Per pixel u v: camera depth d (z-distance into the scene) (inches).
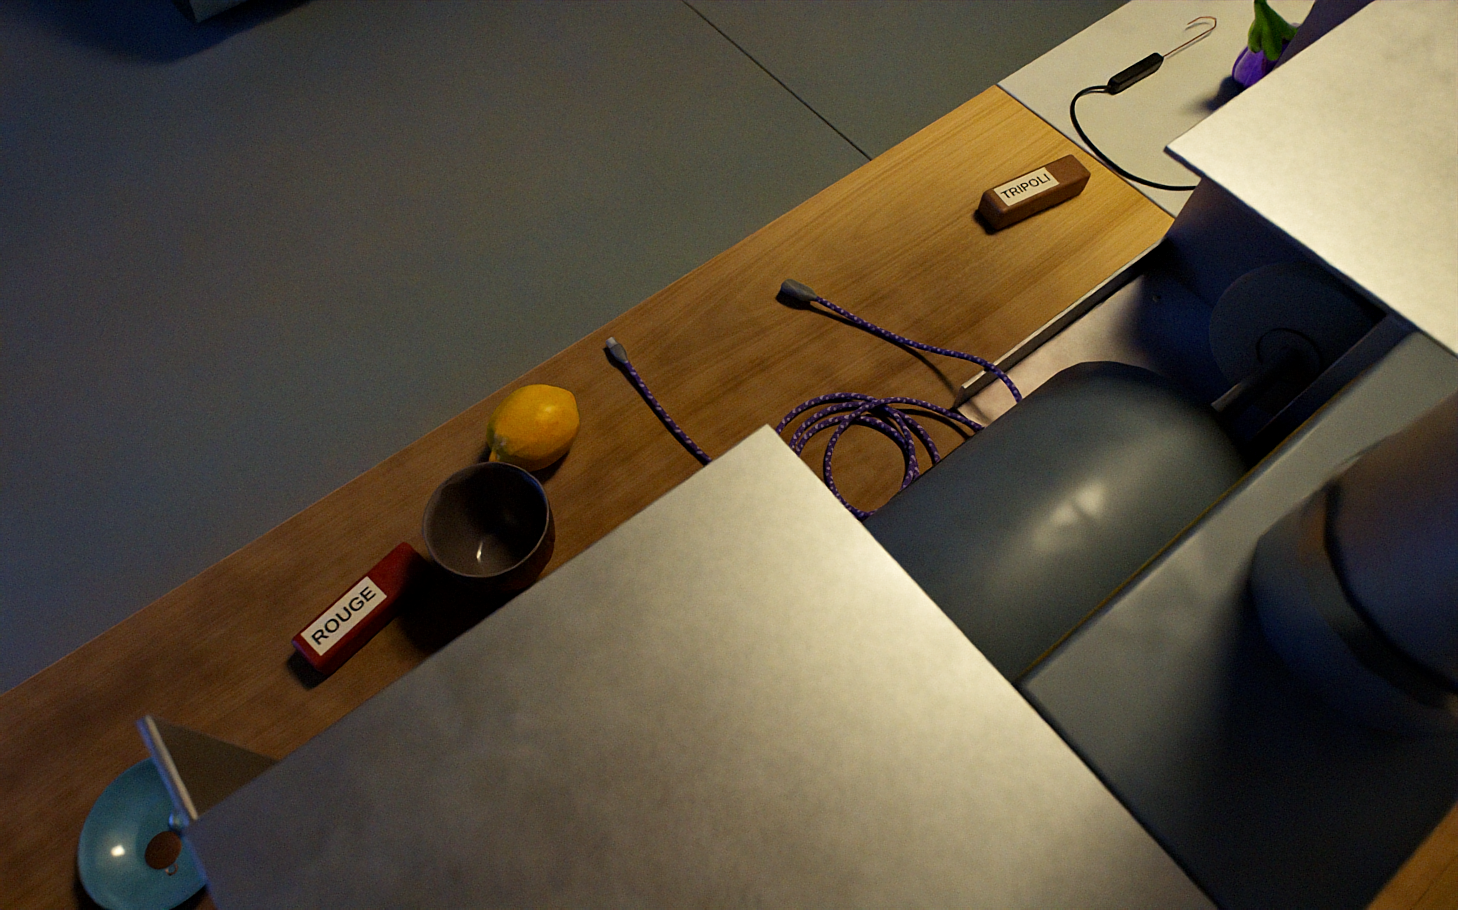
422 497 23.57
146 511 62.38
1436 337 12.90
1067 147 29.25
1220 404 18.73
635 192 75.76
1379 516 8.98
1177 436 15.45
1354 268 13.48
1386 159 14.51
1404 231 13.81
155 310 70.36
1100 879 9.67
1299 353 19.35
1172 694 10.57
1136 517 14.83
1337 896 9.58
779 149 77.97
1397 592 8.85
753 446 12.14
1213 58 31.17
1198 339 25.55
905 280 26.78
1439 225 13.86
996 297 26.47
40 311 70.38
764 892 9.63
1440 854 19.47
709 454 24.11
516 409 22.39
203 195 75.88
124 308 70.47
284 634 21.89
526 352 68.33
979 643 13.85
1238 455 15.44
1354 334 18.11
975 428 23.90
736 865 9.76
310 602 22.26
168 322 69.82
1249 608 11.05
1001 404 24.59
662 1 87.16
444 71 82.76
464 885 9.68
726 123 79.46
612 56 83.57
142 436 65.14
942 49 83.77
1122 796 10.07
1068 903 9.57
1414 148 14.62
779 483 11.88
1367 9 16.21
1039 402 17.13
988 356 25.51
